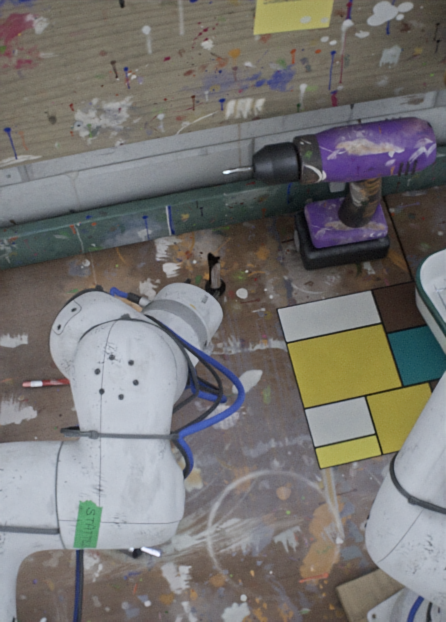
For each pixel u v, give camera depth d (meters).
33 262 1.125
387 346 1.062
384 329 1.072
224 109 0.930
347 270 1.112
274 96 0.928
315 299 1.094
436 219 1.143
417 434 0.658
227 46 0.846
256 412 1.030
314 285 1.103
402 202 1.156
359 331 1.072
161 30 0.809
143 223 1.101
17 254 1.101
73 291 1.110
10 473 0.611
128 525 0.606
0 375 1.060
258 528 0.968
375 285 1.101
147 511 0.604
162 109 0.910
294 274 1.111
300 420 1.024
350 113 1.036
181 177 1.081
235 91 0.908
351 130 0.938
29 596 0.939
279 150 0.937
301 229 1.096
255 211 1.130
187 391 1.044
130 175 1.056
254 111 0.943
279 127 1.034
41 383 1.046
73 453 0.622
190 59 0.852
